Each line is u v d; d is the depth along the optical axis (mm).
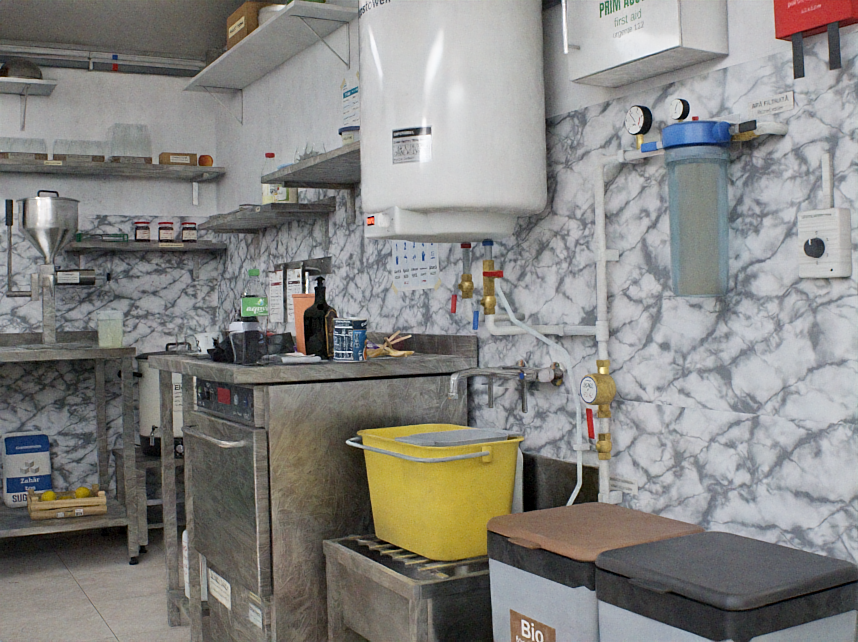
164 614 3316
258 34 3578
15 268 4390
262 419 2482
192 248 4575
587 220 2314
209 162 4627
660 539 1763
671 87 2054
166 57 4720
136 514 3986
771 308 1834
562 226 2399
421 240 2352
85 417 4539
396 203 2195
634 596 1566
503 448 2216
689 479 2033
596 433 2301
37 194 4132
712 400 1973
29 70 4212
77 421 4521
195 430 2726
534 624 1823
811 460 1756
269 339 2764
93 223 4561
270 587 2456
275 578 2458
